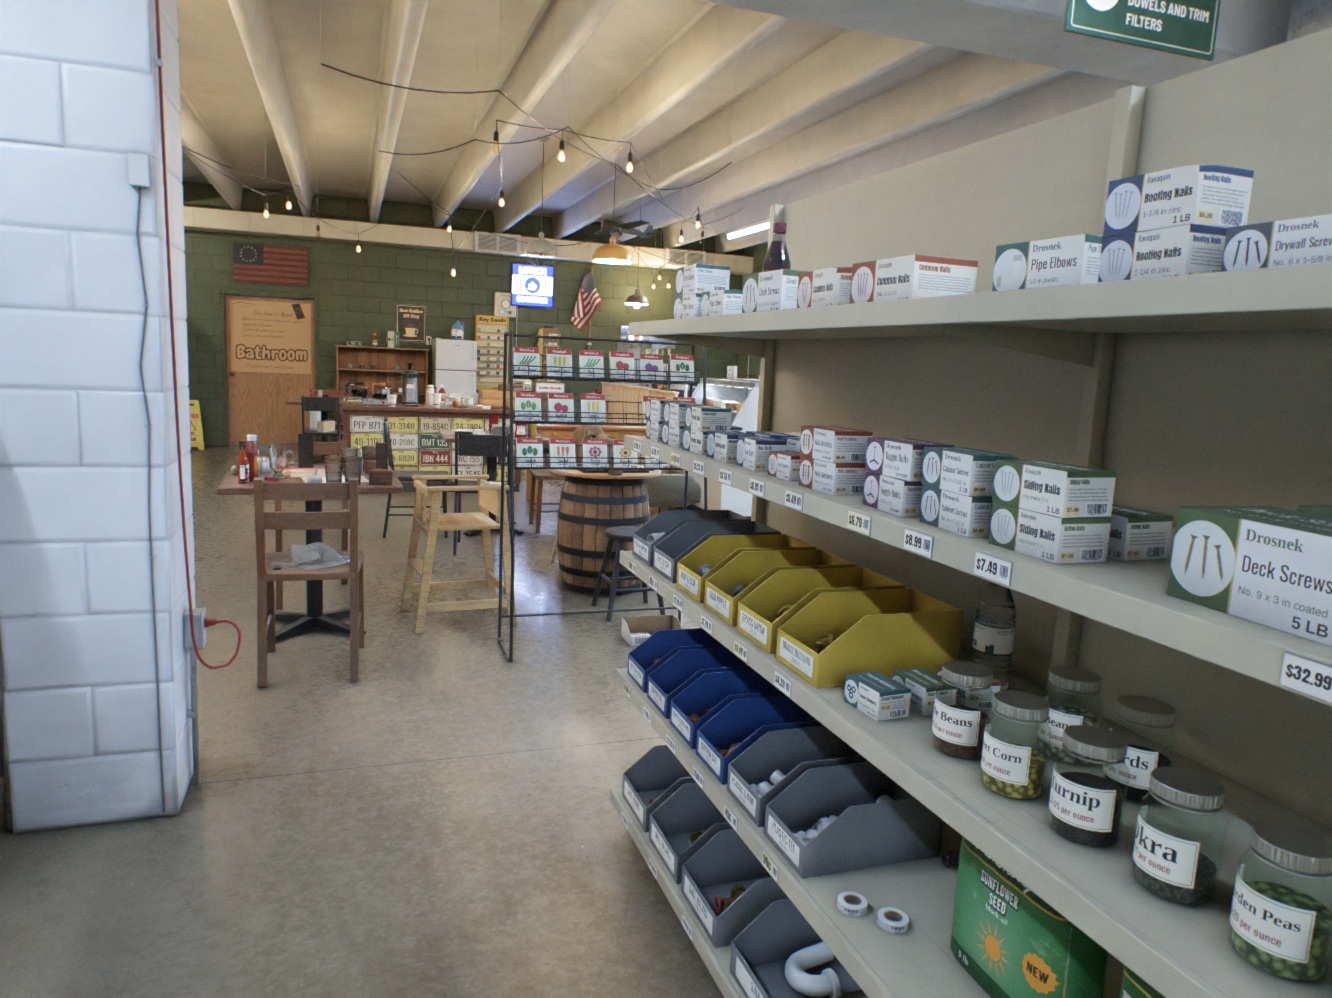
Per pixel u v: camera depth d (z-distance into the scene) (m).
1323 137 1.089
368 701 3.479
